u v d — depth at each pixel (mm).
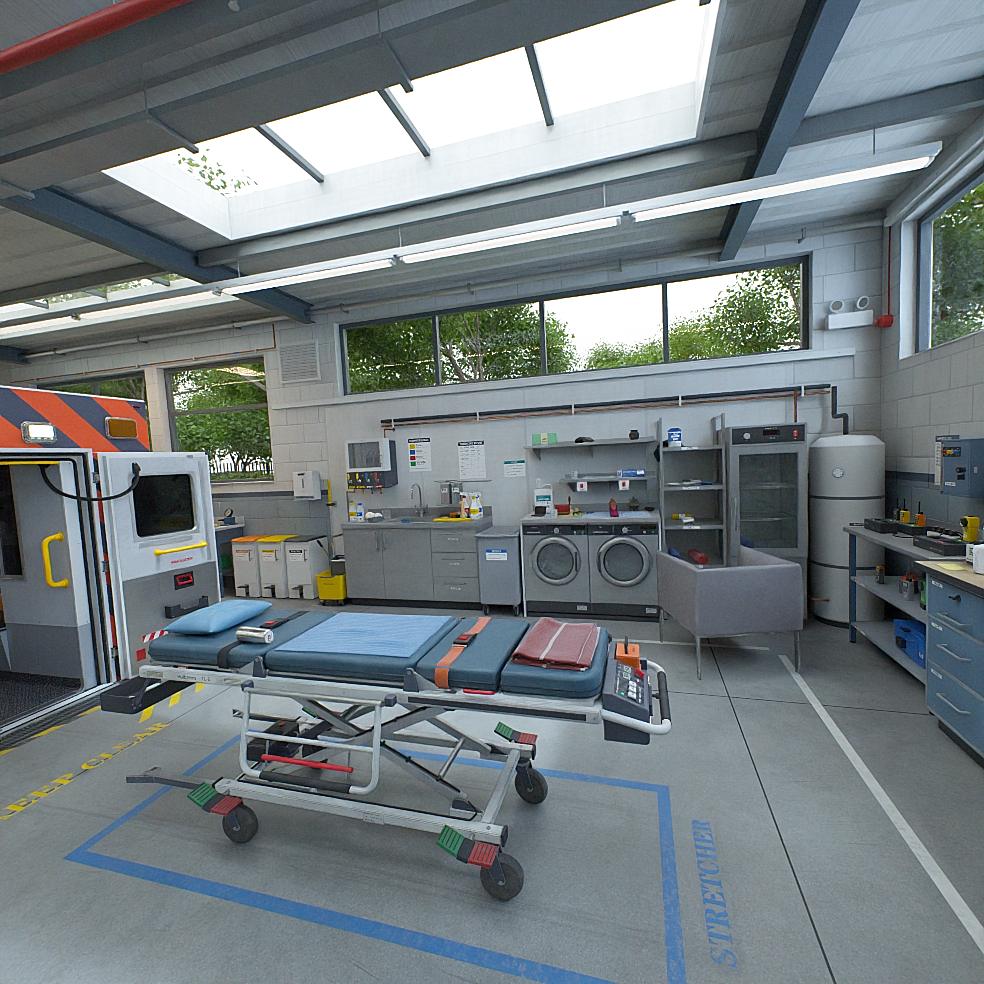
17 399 3046
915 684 2938
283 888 1725
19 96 2250
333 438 5625
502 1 1764
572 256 4561
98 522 3468
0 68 1874
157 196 3319
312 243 3808
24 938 1599
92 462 3442
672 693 2959
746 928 1502
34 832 2073
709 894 1620
